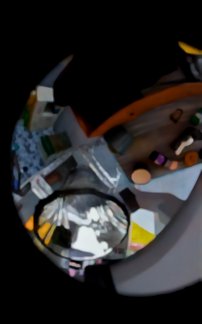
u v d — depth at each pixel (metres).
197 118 0.218
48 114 0.437
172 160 0.370
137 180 0.369
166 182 1.294
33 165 0.381
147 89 0.126
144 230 0.802
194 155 0.322
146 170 0.328
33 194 0.531
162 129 0.298
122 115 0.164
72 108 0.118
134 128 0.302
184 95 0.169
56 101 0.053
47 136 0.499
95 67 0.051
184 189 1.392
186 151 0.341
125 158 0.375
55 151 0.640
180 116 0.257
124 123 0.275
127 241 0.440
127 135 0.238
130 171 0.413
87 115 0.180
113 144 0.231
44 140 0.455
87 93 0.085
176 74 0.084
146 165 0.373
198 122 0.225
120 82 0.073
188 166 0.383
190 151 0.339
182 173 1.187
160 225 2.614
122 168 0.405
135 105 0.137
